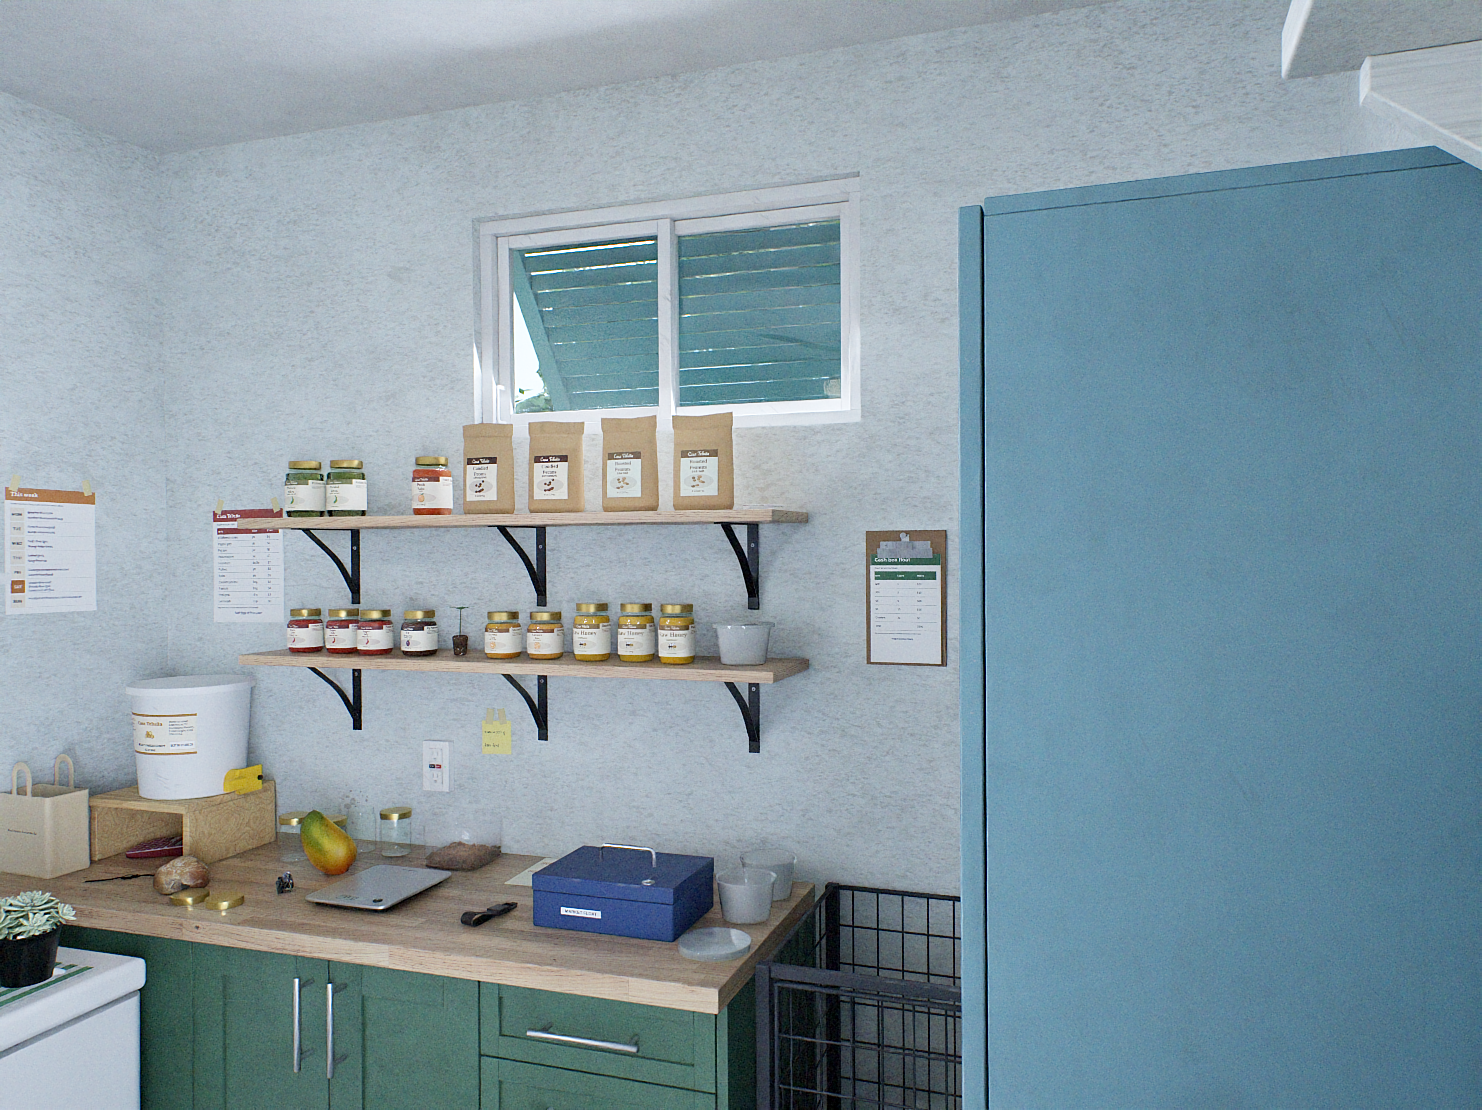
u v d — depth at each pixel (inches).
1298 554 25.82
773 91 87.80
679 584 91.19
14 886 89.08
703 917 79.71
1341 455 25.50
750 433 88.91
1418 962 25.17
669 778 91.77
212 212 106.74
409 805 100.39
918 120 84.01
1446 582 24.85
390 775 101.02
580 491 87.49
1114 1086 27.39
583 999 71.65
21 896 75.62
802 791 87.94
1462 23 22.40
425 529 99.35
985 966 28.61
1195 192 26.45
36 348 96.59
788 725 88.24
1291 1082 26.07
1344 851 25.62
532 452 88.59
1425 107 23.42
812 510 87.28
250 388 105.61
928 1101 83.86
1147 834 27.03
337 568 102.61
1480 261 24.55
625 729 93.05
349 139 101.34
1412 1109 25.26
